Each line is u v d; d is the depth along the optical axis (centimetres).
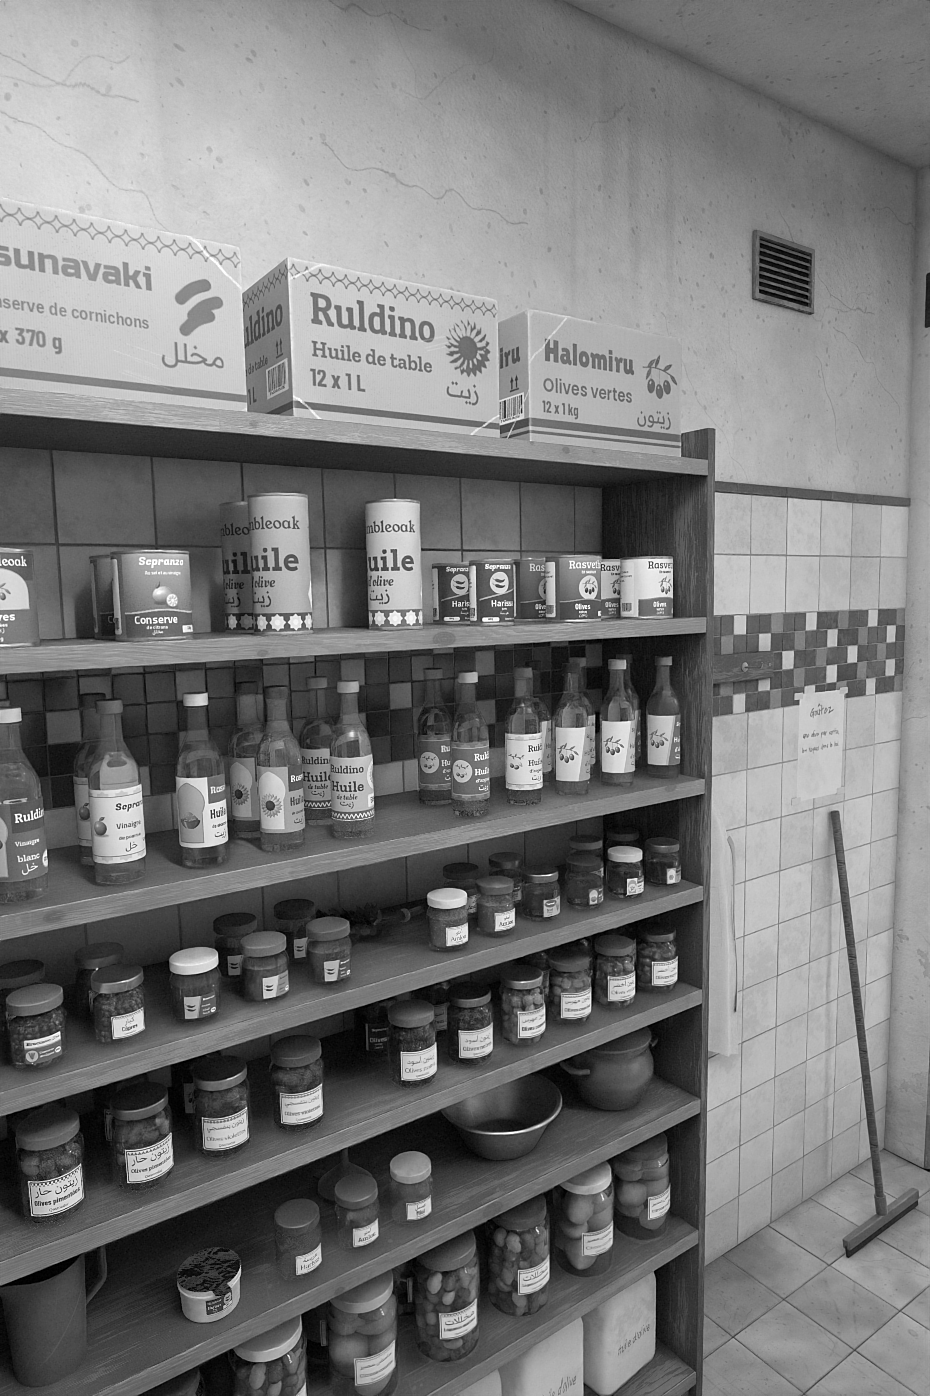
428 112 164.7
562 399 153.8
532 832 193.3
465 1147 172.6
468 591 161.5
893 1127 288.3
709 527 173.7
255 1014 129.3
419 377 137.0
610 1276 178.5
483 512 178.8
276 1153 132.5
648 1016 175.8
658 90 196.6
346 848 134.6
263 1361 137.6
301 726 160.2
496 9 171.1
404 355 135.3
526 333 149.2
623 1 180.4
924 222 256.0
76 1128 118.8
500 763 186.7
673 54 198.3
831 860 259.3
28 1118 120.0
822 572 245.0
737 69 205.0
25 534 132.1
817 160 229.9
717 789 227.4
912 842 275.2
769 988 247.5
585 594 160.1
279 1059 135.3
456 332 140.1
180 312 116.1
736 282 216.2
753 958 242.1
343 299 128.9
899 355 258.4
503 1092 183.1
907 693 272.5
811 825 252.1
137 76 135.8
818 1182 270.5
